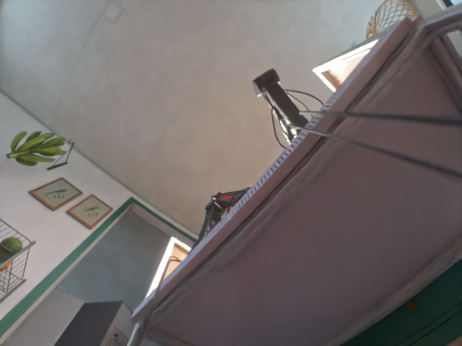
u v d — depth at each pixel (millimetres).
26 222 990
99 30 1485
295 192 419
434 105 390
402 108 394
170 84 1665
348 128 382
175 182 1969
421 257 551
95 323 1174
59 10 1405
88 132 1791
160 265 947
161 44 1549
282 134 1818
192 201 2038
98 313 1261
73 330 1137
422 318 574
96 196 1591
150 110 1737
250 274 548
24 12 1387
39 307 1177
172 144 1844
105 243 2245
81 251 1116
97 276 2456
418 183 458
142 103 1715
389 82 343
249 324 640
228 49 1574
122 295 2578
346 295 597
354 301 612
